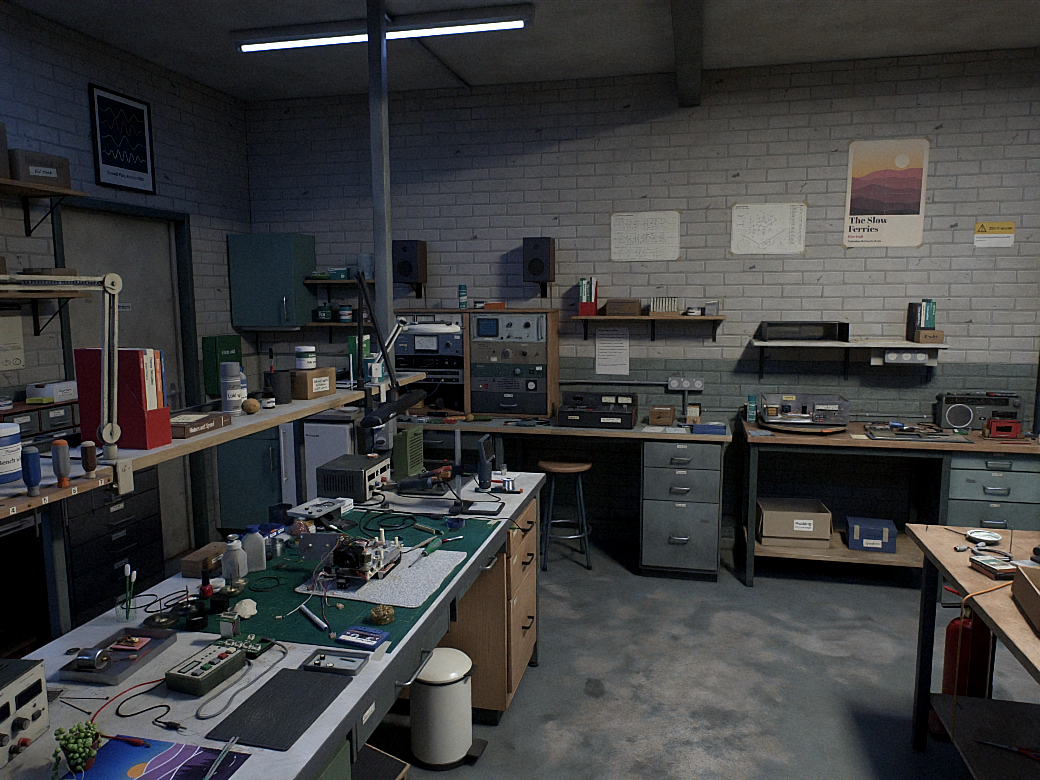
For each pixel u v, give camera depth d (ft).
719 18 11.474
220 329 15.740
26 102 11.071
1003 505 12.236
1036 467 12.053
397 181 15.821
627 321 15.101
